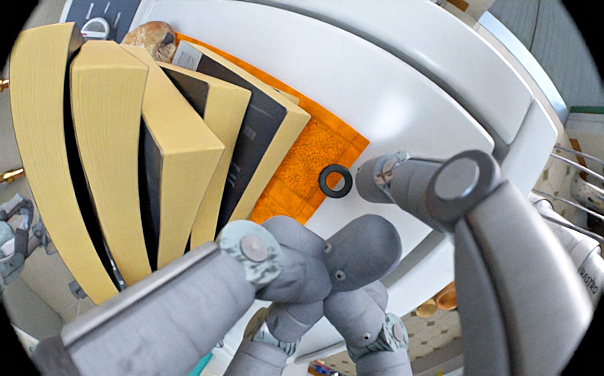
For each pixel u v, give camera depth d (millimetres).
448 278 119
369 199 67
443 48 81
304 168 137
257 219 166
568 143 343
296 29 113
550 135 55
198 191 73
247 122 91
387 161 56
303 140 131
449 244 114
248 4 118
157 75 67
